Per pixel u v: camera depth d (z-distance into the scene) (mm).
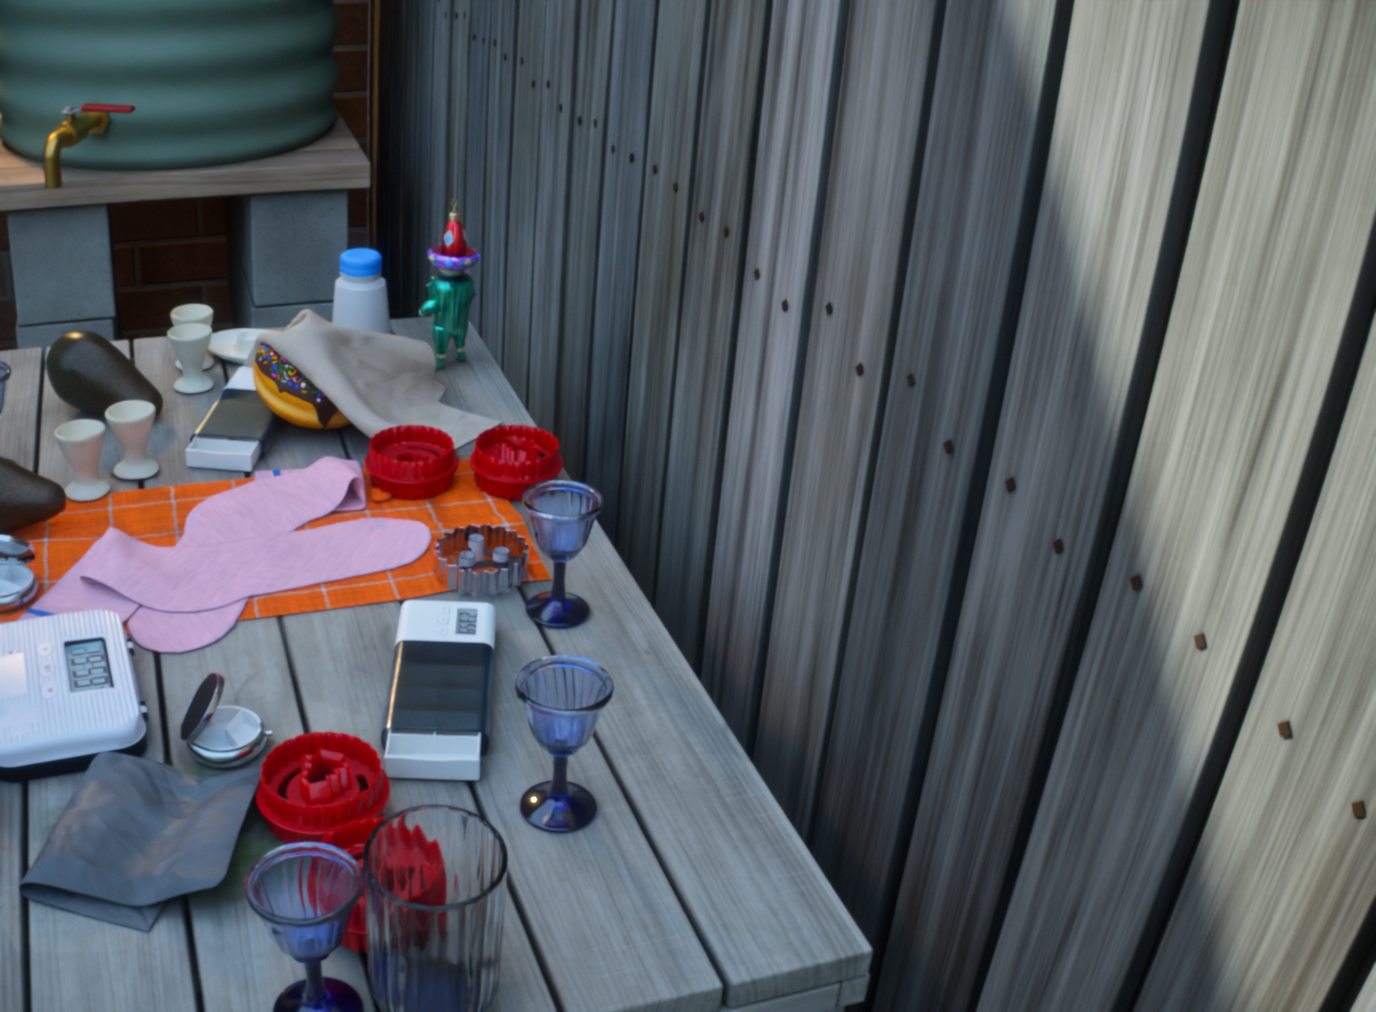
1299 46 526
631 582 1044
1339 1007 572
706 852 797
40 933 690
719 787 849
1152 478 645
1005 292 742
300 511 1083
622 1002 694
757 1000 725
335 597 991
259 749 828
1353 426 525
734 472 1108
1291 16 527
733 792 846
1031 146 704
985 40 727
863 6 841
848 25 861
